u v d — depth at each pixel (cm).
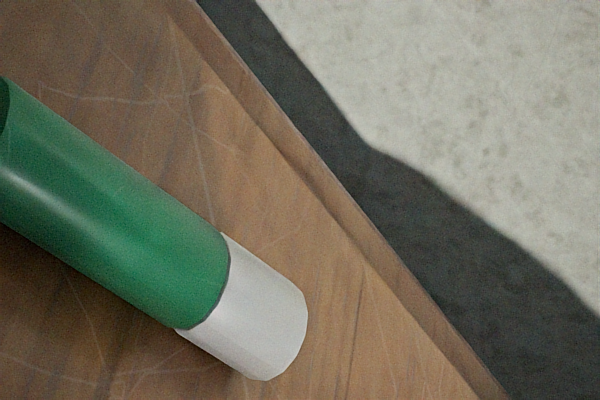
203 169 16.4
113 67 15.7
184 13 17.6
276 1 21.7
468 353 20.5
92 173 13.0
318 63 22.3
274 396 15.9
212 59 17.7
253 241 16.8
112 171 13.2
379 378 18.0
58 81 14.8
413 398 18.5
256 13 21.9
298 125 23.0
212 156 16.7
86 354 13.6
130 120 15.6
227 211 16.5
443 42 21.7
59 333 13.4
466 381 20.1
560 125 22.2
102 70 15.5
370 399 17.6
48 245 13.1
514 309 24.6
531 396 25.8
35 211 12.7
